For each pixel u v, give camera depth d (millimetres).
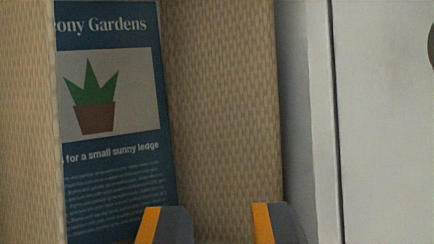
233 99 790
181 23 848
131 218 801
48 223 596
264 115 757
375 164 293
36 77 602
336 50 307
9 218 675
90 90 771
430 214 274
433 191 272
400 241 285
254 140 770
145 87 821
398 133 284
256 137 767
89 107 769
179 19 851
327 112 312
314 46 316
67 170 748
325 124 313
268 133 754
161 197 831
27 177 631
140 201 810
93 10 778
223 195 808
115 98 793
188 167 850
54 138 572
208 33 815
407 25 278
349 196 305
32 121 615
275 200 751
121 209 792
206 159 827
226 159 802
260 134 763
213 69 812
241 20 776
